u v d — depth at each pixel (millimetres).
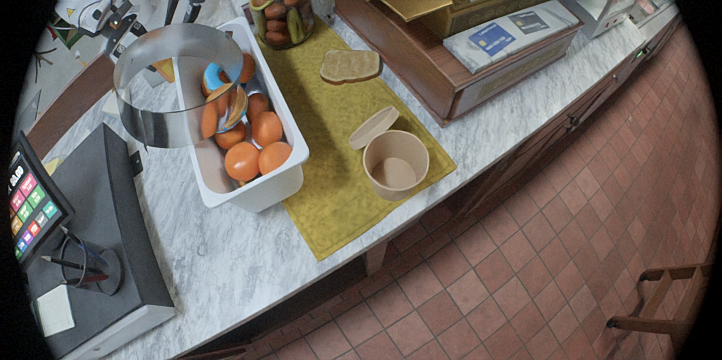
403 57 583
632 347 1171
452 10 453
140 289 403
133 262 425
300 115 614
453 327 1310
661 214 1449
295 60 666
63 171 472
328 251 523
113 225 430
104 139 495
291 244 531
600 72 675
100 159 477
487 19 516
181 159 591
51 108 537
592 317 1273
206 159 478
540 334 1270
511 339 1273
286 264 519
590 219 1463
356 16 648
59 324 347
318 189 561
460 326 1310
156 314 418
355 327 1321
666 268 1084
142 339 459
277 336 1303
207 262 519
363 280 1395
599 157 1595
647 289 1288
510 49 493
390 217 546
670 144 1641
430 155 581
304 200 554
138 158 593
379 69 642
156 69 567
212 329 476
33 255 341
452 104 560
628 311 1257
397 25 529
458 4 452
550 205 1498
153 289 444
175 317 480
